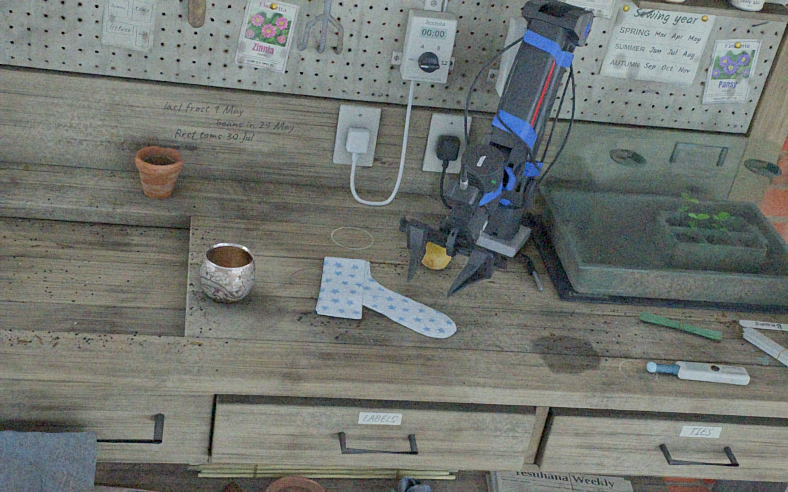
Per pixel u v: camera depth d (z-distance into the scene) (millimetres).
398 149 1936
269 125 1878
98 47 1781
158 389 1452
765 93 1977
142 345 1488
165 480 2184
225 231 1771
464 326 1648
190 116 1852
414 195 1978
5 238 1711
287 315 1600
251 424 1520
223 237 1754
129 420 1510
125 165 1884
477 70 1888
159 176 1788
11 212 1755
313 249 1766
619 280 1764
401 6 1810
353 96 1883
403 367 1538
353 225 1852
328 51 1834
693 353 1685
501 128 1680
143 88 1815
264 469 2227
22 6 1732
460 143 1912
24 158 1854
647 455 1651
